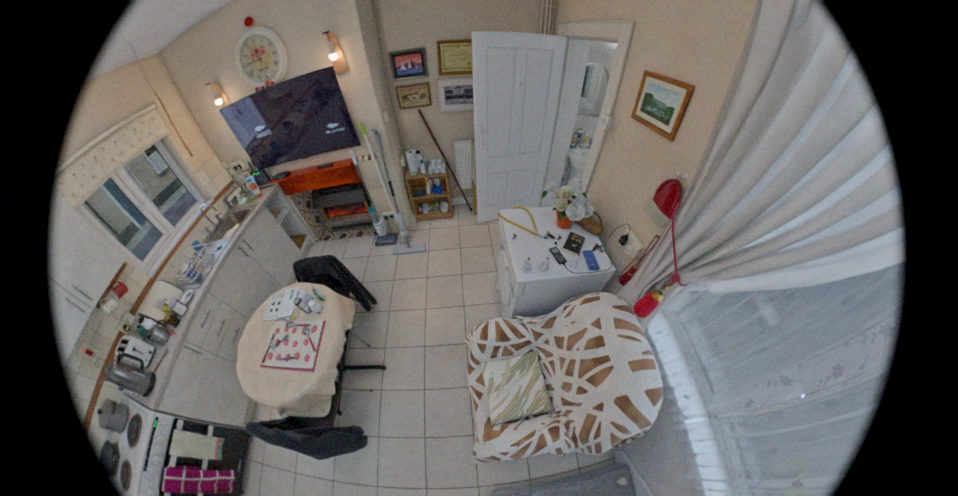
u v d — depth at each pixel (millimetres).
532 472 1179
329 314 1157
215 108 1201
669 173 817
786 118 246
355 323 1930
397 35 1468
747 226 435
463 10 1371
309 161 1832
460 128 2225
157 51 616
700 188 601
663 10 553
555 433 906
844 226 178
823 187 200
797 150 235
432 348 1790
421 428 1390
